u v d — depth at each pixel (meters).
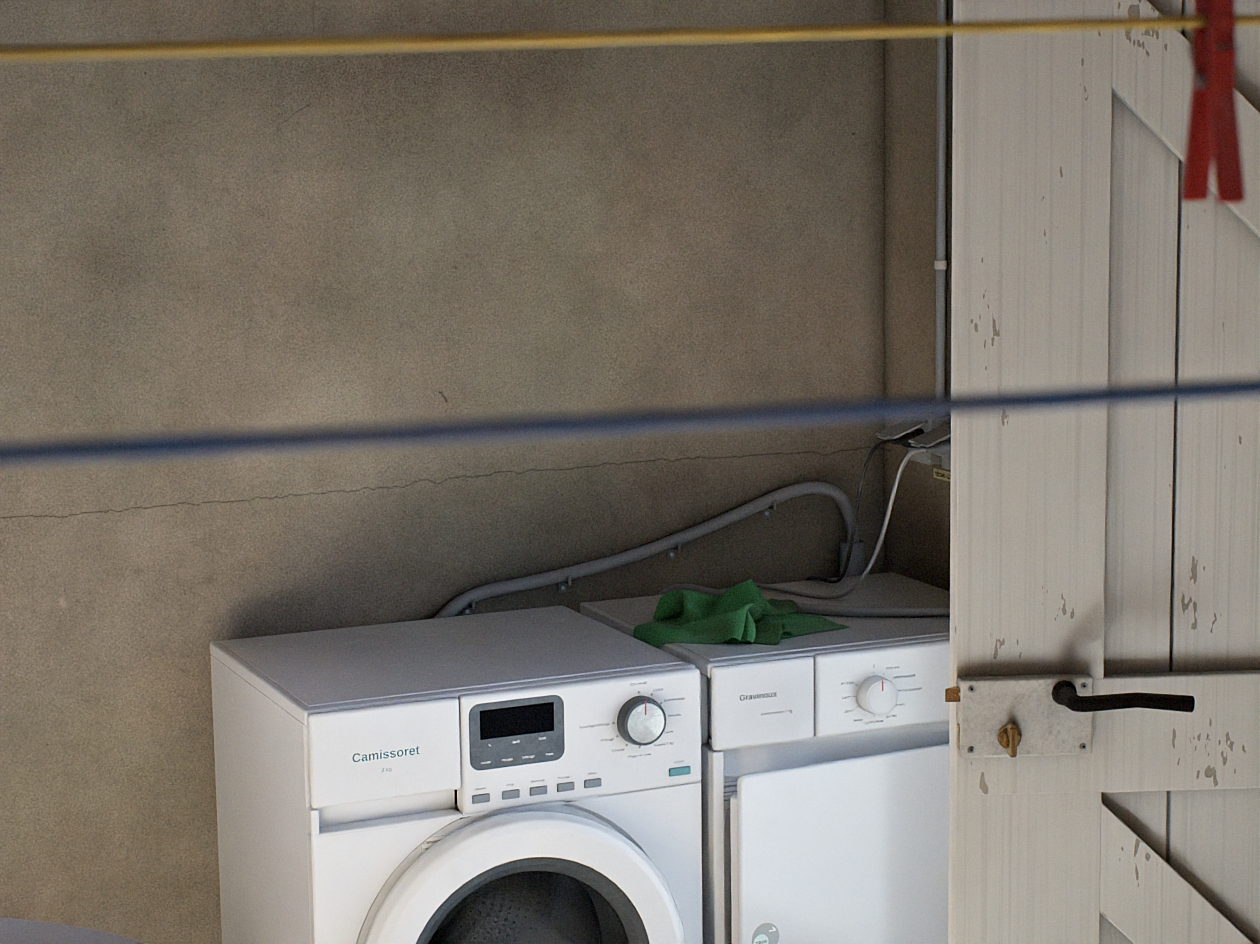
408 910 3.325
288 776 3.385
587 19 3.942
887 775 3.631
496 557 4.001
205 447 0.447
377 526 3.913
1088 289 2.373
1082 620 2.422
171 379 3.751
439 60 3.853
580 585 4.067
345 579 3.904
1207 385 0.534
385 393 3.890
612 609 3.923
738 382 4.134
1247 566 2.441
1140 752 2.444
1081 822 2.452
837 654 3.601
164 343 3.739
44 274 3.655
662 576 4.125
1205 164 0.860
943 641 3.673
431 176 3.873
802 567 4.229
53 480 3.700
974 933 2.463
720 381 4.120
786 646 3.633
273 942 3.522
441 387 3.926
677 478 4.112
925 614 3.820
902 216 4.139
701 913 3.571
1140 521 2.429
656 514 4.106
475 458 3.964
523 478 4.002
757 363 4.143
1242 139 2.360
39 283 3.653
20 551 3.694
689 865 3.552
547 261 3.969
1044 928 2.466
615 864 3.427
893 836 3.650
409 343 3.895
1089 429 2.394
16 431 3.668
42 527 3.703
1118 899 2.467
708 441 4.126
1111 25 0.827
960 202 2.354
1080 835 2.454
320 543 3.879
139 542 3.764
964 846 2.449
